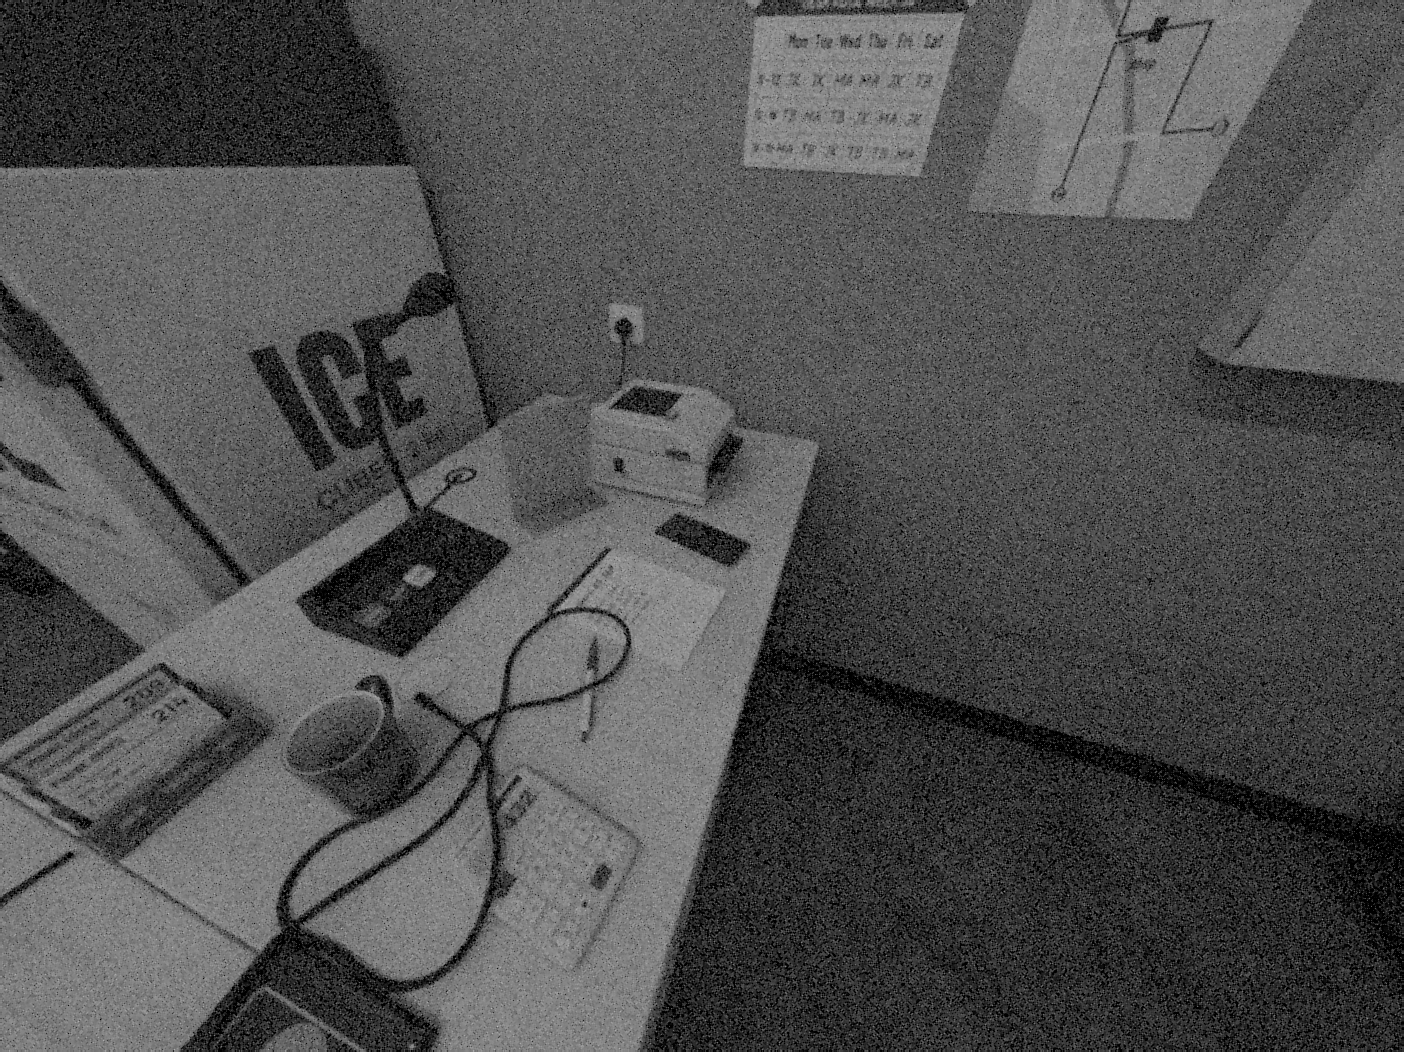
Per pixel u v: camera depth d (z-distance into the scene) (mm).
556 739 508
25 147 554
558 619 638
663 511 838
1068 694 1276
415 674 566
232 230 723
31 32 541
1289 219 642
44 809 443
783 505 861
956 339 869
